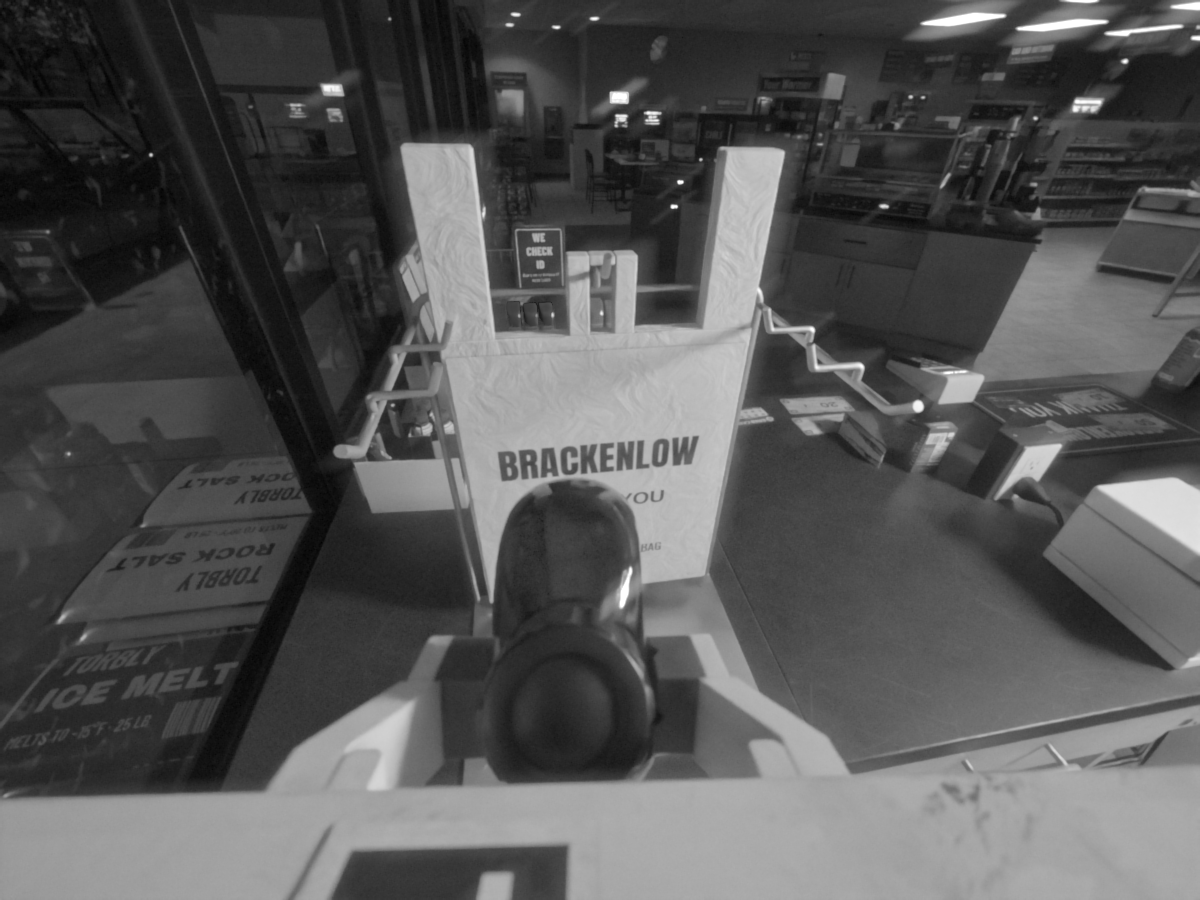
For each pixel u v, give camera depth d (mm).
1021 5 6580
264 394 995
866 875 52
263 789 491
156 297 4319
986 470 870
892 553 770
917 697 582
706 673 97
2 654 1570
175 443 2532
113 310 4043
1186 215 5006
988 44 10297
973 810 60
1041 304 4665
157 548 1321
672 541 618
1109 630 663
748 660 616
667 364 471
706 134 3926
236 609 1287
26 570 1846
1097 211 7833
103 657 1164
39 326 3740
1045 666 618
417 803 58
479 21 5180
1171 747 1159
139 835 53
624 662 87
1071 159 7274
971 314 3378
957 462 973
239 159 799
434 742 92
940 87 10610
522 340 433
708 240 427
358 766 71
